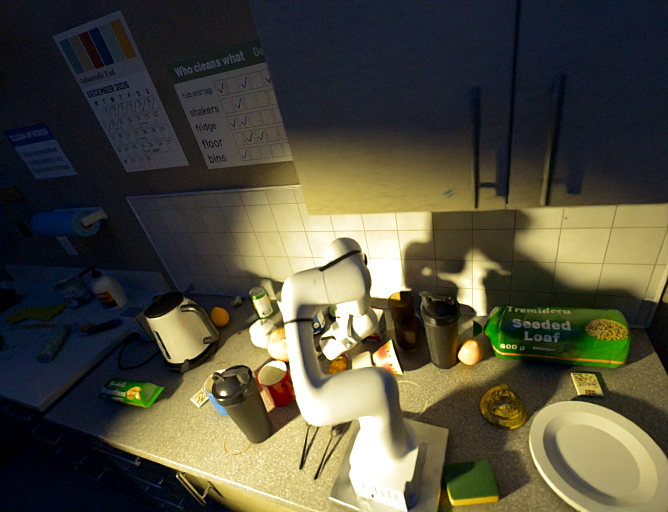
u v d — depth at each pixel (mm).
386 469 631
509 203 531
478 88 424
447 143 513
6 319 1584
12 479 1898
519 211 822
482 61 442
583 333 773
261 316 1202
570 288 889
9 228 1724
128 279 1578
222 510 1107
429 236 942
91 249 1577
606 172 465
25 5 969
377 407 551
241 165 1028
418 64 468
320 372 594
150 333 1225
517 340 821
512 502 625
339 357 991
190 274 1413
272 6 488
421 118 505
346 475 706
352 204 627
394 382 567
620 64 400
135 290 1600
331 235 1053
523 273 909
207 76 904
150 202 1246
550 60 419
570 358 805
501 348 848
